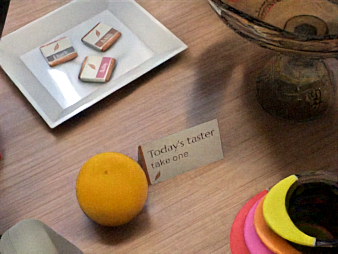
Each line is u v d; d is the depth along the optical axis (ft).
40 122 1.812
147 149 1.570
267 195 1.140
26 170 1.701
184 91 1.848
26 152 1.743
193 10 2.087
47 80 1.905
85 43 1.991
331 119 1.734
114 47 1.979
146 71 1.835
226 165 1.660
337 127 1.714
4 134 1.793
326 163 1.639
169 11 2.093
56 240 1.262
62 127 1.793
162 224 1.557
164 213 1.577
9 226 1.588
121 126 1.778
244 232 1.205
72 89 1.872
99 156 1.428
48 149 1.743
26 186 1.666
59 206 1.616
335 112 1.750
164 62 1.935
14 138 1.780
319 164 1.638
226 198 1.592
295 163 1.646
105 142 1.744
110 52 1.965
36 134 1.783
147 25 1.991
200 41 1.985
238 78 1.865
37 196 1.642
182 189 1.621
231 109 1.787
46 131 1.788
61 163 1.707
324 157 1.652
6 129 1.805
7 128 1.807
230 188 1.611
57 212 1.604
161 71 1.910
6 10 1.216
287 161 1.653
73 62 1.949
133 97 1.848
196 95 1.834
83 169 1.425
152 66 1.846
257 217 1.165
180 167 1.641
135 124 1.779
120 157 1.428
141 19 2.010
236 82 1.855
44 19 2.032
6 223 1.595
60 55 1.946
